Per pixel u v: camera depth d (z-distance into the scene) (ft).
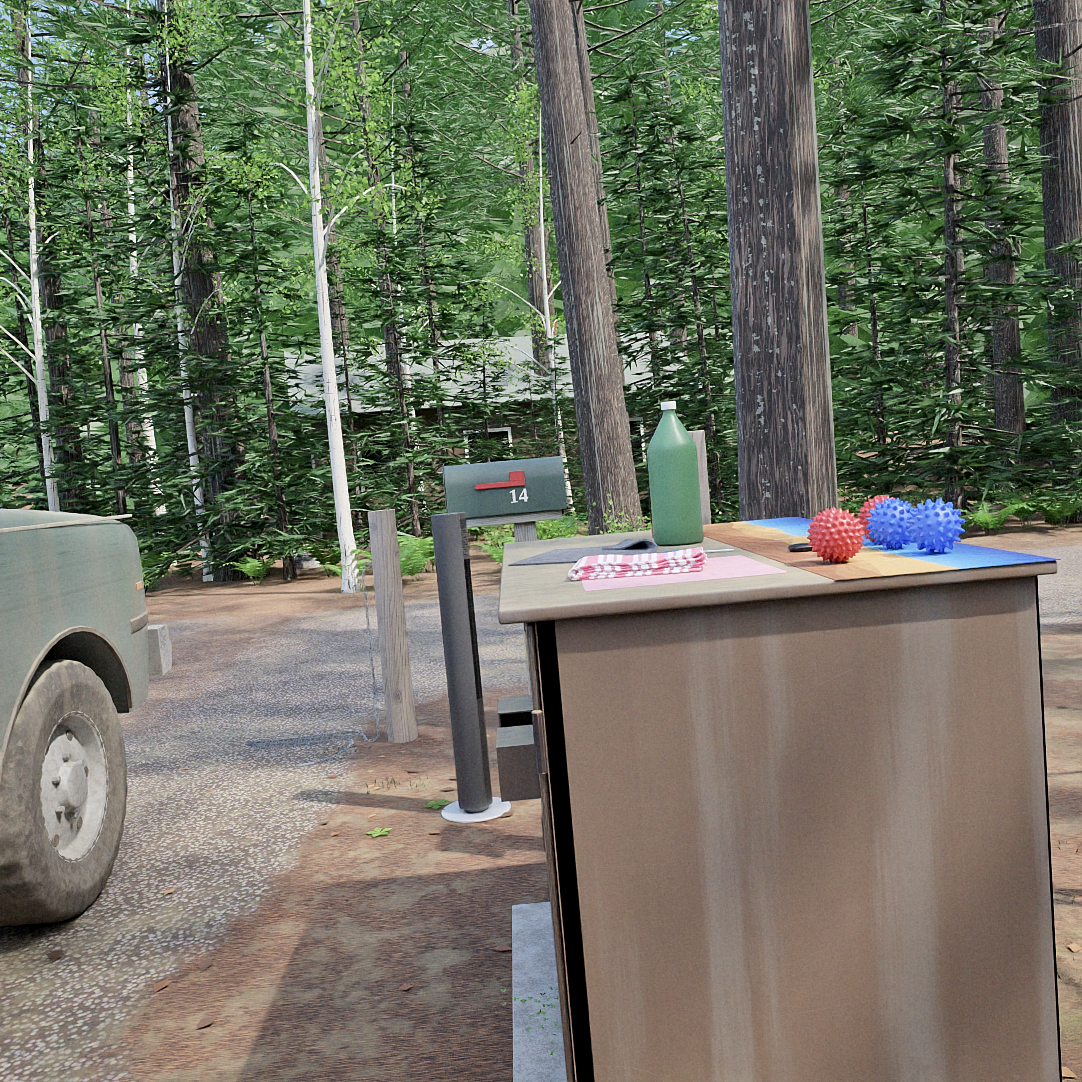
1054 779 11.169
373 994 7.778
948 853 4.669
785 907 4.662
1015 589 4.584
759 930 4.666
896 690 4.601
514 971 7.930
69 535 10.045
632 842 4.614
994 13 37.441
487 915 8.991
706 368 42.289
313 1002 7.737
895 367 42.678
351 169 32.617
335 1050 7.052
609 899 4.631
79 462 53.280
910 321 43.442
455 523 11.347
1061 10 38.144
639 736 4.577
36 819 8.924
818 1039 4.716
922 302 42.794
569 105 38.243
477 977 7.900
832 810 4.634
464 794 11.599
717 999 4.685
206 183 45.346
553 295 103.199
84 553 10.324
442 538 11.352
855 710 4.602
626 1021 4.678
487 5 77.165
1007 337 54.087
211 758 15.234
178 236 45.025
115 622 10.924
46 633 9.300
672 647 4.551
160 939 9.088
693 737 4.586
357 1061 6.893
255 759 14.956
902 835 4.654
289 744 15.661
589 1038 4.678
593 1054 4.685
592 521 39.662
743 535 7.249
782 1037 4.710
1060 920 7.992
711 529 8.090
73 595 9.951
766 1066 4.718
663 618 4.539
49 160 54.558
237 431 45.117
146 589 44.460
